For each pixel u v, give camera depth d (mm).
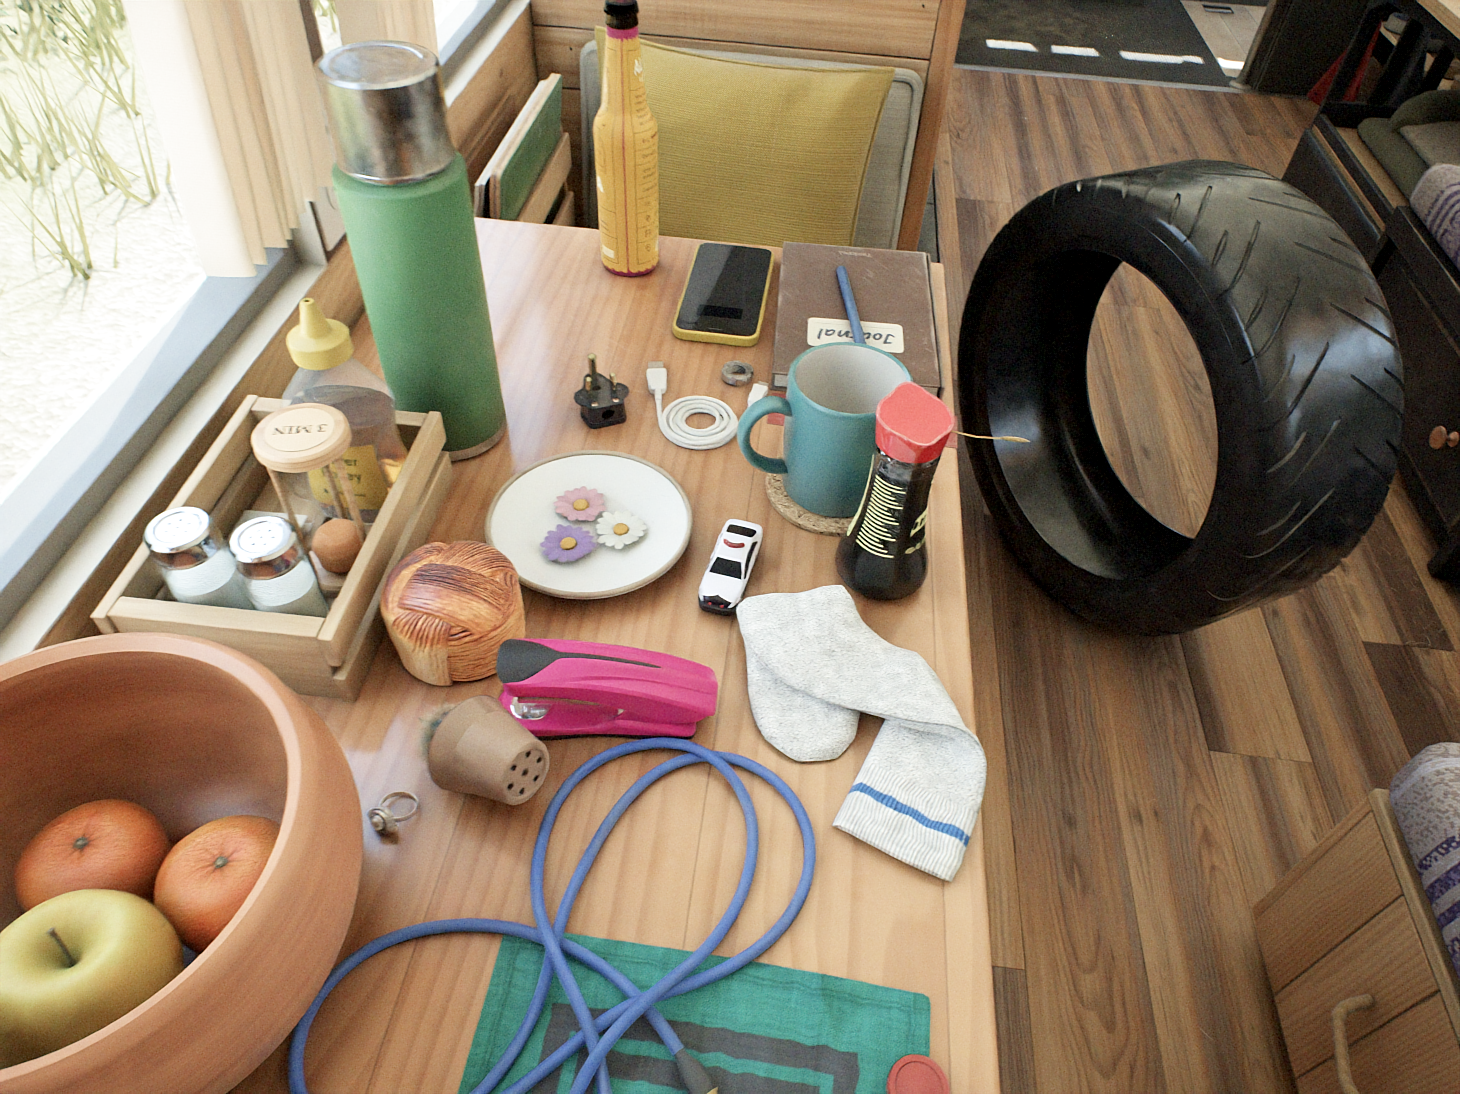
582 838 524
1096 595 1501
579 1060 448
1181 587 1323
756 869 516
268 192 628
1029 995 1196
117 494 600
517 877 508
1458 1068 848
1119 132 2948
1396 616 1650
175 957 419
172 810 500
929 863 514
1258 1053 1162
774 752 565
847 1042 458
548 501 688
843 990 474
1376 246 1989
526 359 815
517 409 769
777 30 1219
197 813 501
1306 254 1171
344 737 560
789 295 866
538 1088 439
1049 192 1383
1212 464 1902
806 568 666
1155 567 1668
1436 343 1794
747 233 1225
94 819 458
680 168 1193
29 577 540
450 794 538
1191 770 1426
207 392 671
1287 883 1146
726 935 491
